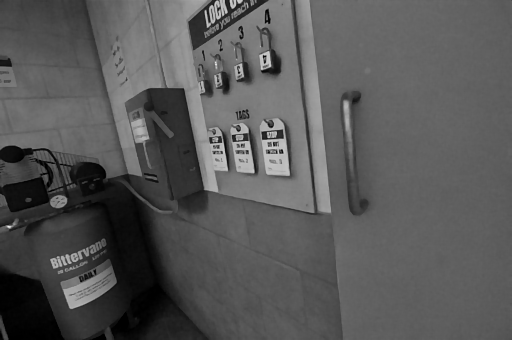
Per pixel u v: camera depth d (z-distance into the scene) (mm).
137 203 1643
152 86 999
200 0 641
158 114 739
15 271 1192
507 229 188
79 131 1419
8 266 1172
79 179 1021
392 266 266
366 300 302
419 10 196
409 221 242
